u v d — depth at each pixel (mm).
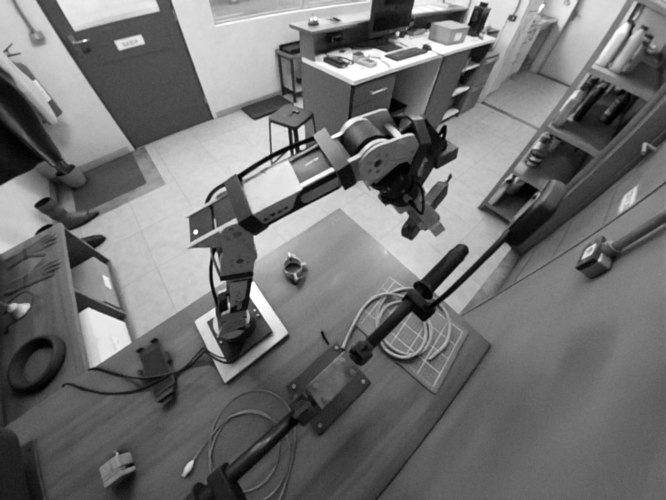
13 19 1346
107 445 509
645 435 174
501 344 607
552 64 3933
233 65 2591
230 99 2826
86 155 2225
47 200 1675
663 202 408
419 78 2139
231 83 2709
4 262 1118
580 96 1196
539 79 3981
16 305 939
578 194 1278
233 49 2480
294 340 658
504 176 1721
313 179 283
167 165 2338
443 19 2334
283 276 771
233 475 274
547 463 244
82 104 1958
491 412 414
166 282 1608
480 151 2545
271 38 2650
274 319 675
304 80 1796
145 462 495
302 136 2638
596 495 173
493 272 1680
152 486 472
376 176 311
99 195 2094
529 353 463
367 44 1879
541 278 726
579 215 1256
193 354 632
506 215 1870
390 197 386
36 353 878
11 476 376
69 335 925
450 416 525
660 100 883
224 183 309
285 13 2556
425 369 615
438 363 623
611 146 1151
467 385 582
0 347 881
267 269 785
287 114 1717
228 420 547
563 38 3607
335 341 658
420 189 375
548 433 276
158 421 542
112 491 461
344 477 492
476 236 1866
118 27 1787
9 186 1521
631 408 207
